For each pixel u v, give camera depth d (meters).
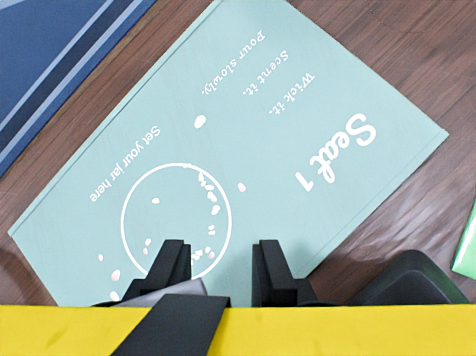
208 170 0.330
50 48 1.576
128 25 1.485
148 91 0.354
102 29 1.516
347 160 0.301
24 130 1.562
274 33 0.329
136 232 0.341
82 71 1.517
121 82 0.367
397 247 0.287
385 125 0.296
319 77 0.314
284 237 0.307
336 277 0.296
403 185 0.291
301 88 0.317
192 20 0.354
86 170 0.362
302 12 0.327
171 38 0.358
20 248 0.373
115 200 0.350
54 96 1.540
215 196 0.326
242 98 0.329
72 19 1.564
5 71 1.631
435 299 0.218
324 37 0.317
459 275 0.273
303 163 0.309
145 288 0.088
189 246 0.121
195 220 0.328
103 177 0.356
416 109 0.291
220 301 0.051
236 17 0.340
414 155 0.288
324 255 0.296
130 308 0.051
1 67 1.640
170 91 0.348
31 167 0.384
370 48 0.309
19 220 0.375
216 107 0.335
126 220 0.345
